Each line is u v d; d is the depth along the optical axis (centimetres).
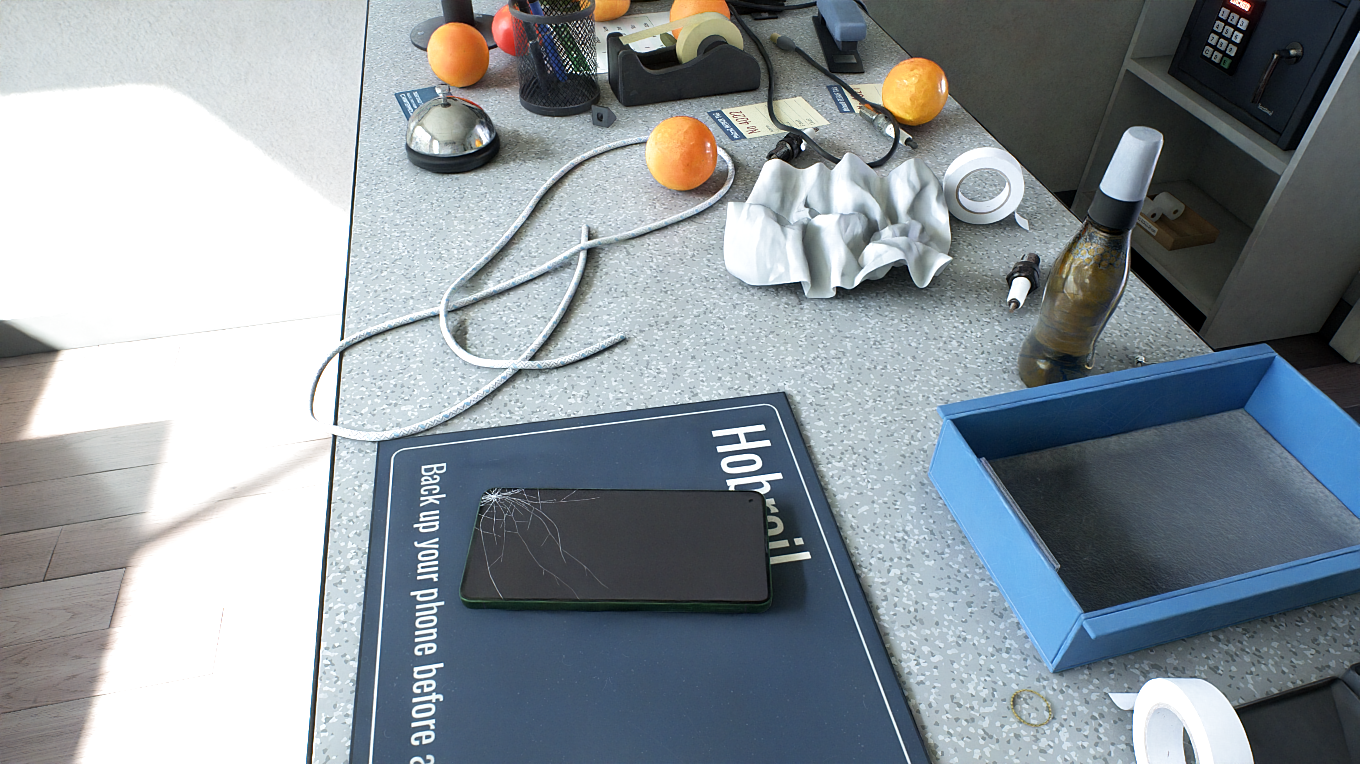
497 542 47.6
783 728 41.0
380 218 73.1
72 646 145.4
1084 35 205.4
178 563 157.7
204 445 178.8
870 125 86.2
